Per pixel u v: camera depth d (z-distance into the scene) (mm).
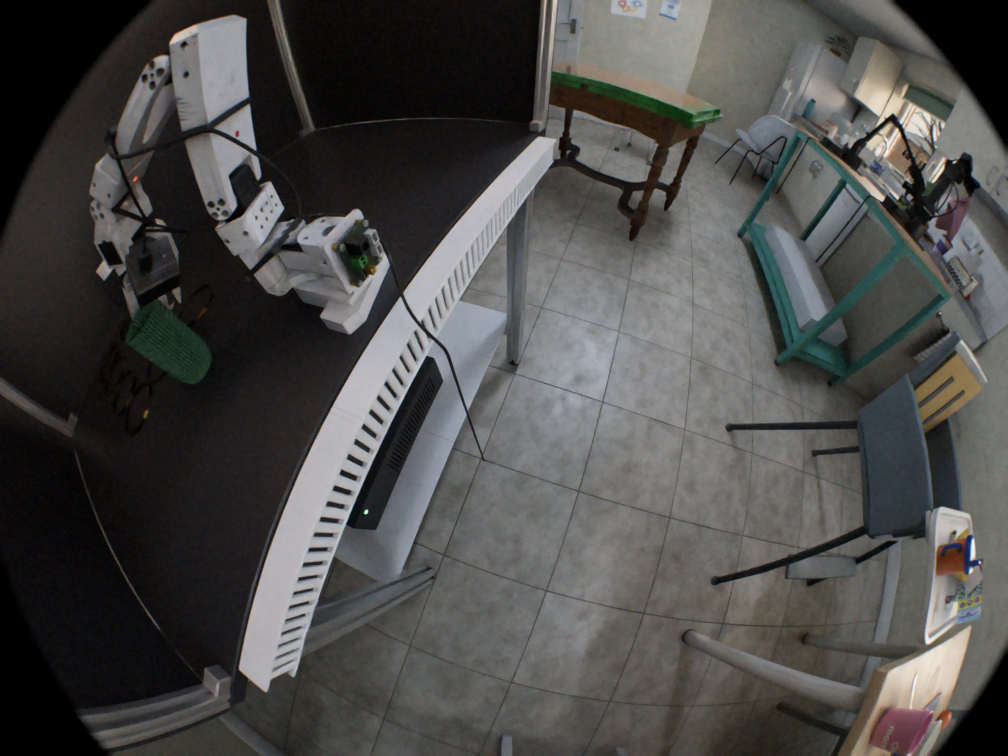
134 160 58
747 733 552
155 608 114
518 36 274
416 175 336
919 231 417
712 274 1425
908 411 354
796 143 903
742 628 764
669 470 1005
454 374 276
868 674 498
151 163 176
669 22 1143
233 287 257
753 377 1175
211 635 122
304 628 173
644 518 939
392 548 669
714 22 1202
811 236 1481
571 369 1147
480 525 919
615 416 1079
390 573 644
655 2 1003
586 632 789
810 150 1348
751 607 794
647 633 783
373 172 346
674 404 1106
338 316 219
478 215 300
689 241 1530
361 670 691
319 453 194
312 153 405
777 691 621
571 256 1398
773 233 1323
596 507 952
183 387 205
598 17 1308
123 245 95
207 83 50
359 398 212
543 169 413
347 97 404
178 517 156
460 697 684
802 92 1169
